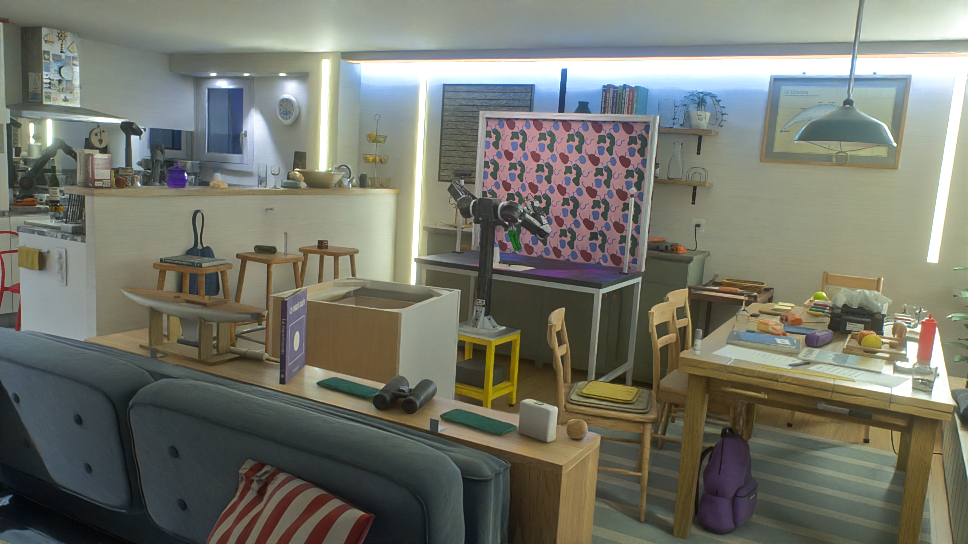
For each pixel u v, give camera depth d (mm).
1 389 2072
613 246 4956
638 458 3658
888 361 3047
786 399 2771
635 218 4866
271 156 7091
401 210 6440
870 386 2648
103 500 1967
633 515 3211
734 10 3790
